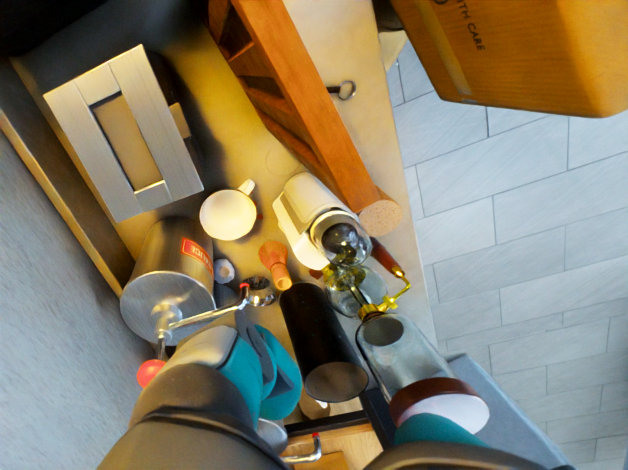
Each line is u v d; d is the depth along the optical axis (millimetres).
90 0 416
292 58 171
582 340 1781
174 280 426
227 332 82
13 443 302
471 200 1472
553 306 1695
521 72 401
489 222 1512
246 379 67
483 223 1516
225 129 521
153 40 471
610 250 1531
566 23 320
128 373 517
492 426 1588
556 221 1486
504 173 1406
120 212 428
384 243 592
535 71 383
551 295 1666
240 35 280
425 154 1394
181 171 396
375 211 467
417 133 1358
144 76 350
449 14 440
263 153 534
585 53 327
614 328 1729
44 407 348
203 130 524
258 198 570
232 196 565
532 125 1312
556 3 315
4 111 439
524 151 1359
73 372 407
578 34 320
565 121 1296
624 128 1292
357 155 191
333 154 192
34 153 468
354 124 503
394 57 1019
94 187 584
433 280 1678
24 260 400
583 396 1971
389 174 534
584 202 1437
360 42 453
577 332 1759
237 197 563
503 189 1438
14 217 412
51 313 409
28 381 342
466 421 314
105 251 553
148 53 357
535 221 1493
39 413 340
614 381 1899
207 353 68
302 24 448
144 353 588
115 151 402
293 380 109
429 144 1374
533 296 1677
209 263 511
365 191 201
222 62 477
